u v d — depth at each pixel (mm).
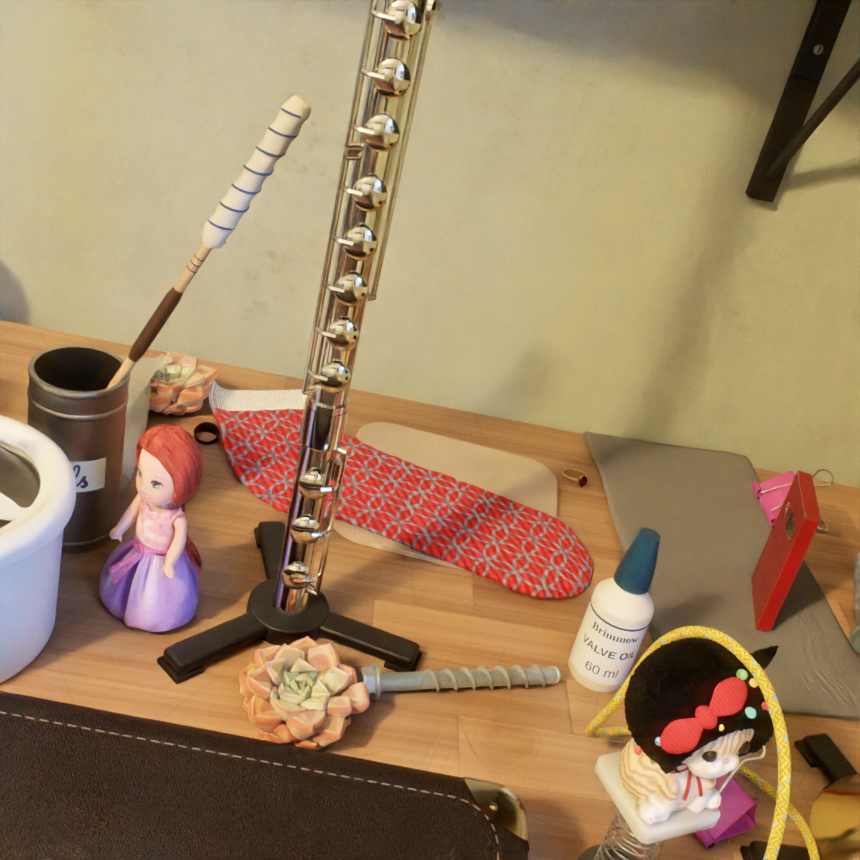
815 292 844
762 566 737
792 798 592
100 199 809
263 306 853
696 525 805
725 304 849
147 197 808
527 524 746
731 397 892
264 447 762
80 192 806
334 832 440
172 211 813
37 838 409
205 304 852
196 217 816
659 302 849
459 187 802
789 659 692
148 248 828
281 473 741
